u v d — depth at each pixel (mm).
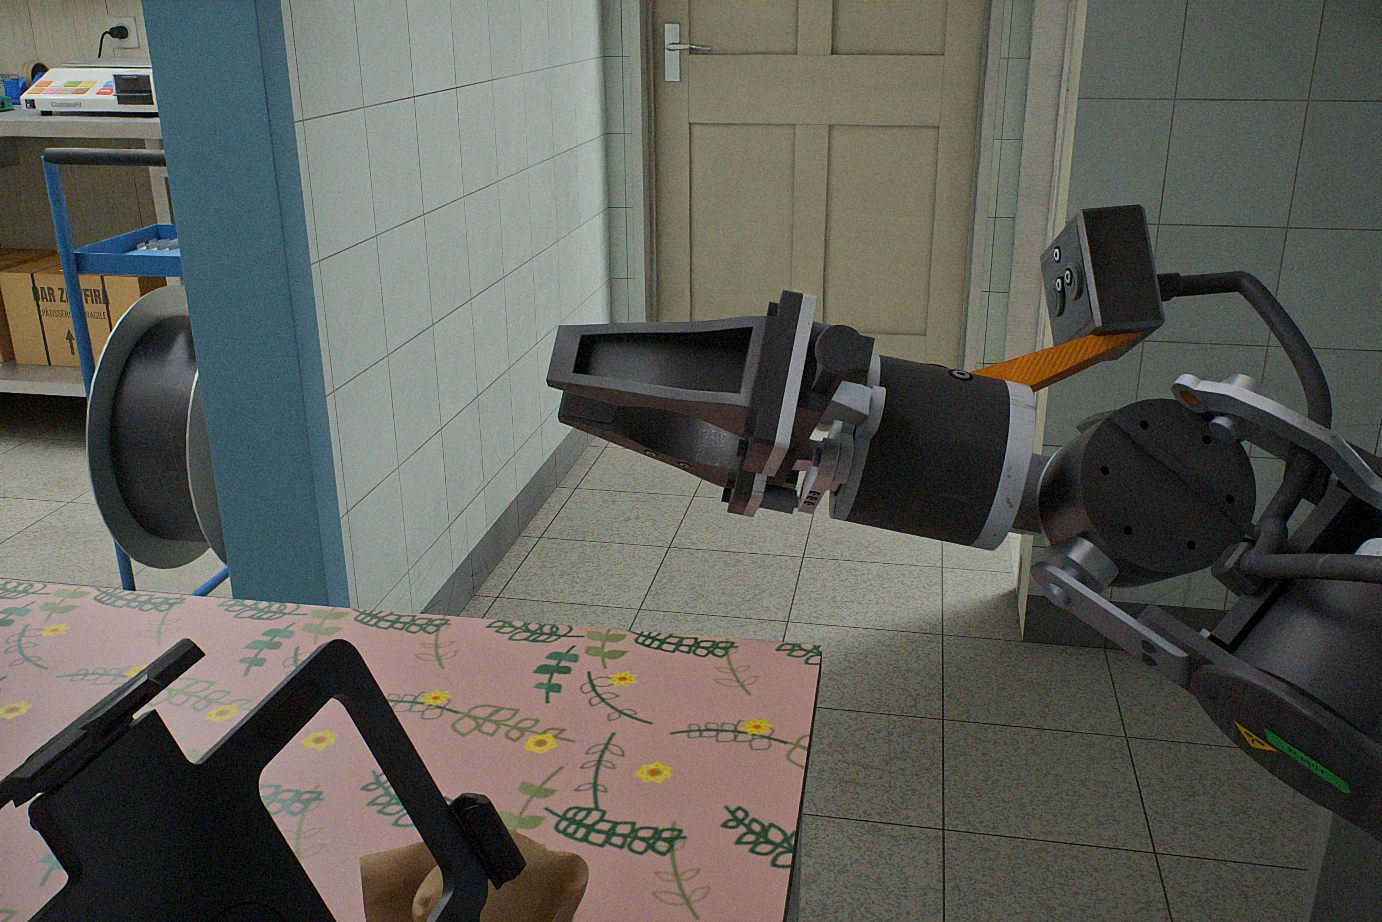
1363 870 1385
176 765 375
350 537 1970
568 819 728
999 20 3093
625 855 698
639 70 3298
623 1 3244
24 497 3062
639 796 749
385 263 2036
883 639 2374
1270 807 1884
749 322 353
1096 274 400
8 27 3586
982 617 2454
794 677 876
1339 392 2094
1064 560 398
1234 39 1937
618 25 3268
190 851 368
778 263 3535
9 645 925
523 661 899
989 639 2372
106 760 354
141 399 2067
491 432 2600
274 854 397
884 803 1898
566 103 2989
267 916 386
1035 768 1981
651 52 3355
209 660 903
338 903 662
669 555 2729
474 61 2375
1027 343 3292
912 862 1770
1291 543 375
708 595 2549
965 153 3322
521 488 2825
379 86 1974
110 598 996
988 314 3354
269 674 884
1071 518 399
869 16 3260
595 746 798
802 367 348
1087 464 389
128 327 2106
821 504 2993
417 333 2184
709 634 2396
